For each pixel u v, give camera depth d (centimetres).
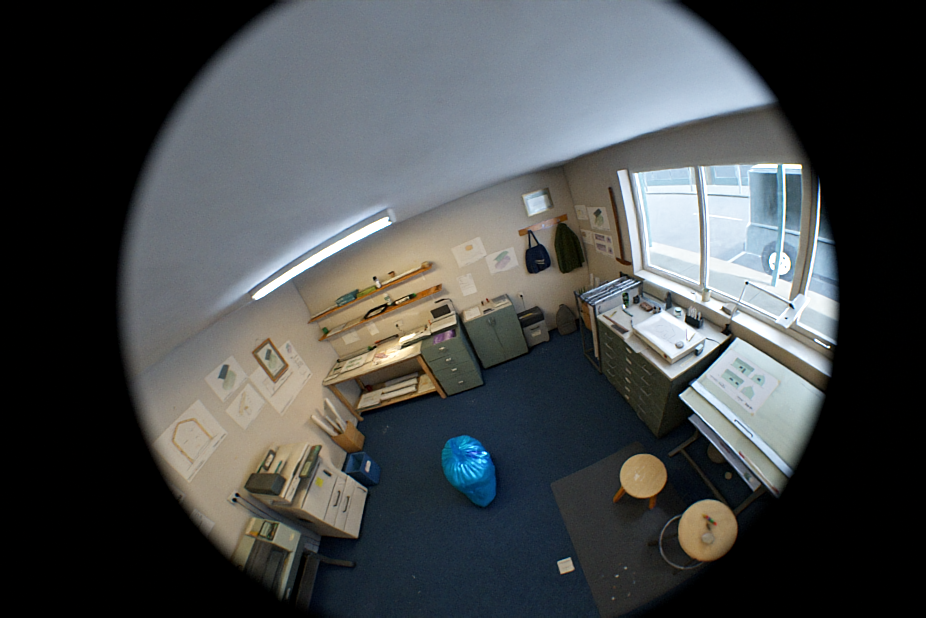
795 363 62.4
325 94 15.3
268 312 229.7
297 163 25.4
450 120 36.3
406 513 168.3
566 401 235.9
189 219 17.2
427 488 191.2
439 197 185.1
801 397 49.6
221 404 129.0
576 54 20.7
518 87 29.4
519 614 71.2
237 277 66.1
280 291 261.4
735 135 65.3
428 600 89.4
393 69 16.4
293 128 17.5
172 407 82.0
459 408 285.7
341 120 21.5
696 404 100.5
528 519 138.4
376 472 214.7
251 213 30.2
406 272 295.7
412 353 275.9
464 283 325.0
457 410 283.5
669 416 135.8
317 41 8.7
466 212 290.4
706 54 16.1
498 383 303.8
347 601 84.5
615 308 206.6
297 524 133.7
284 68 9.4
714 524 48.9
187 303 45.1
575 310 361.3
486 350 319.3
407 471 216.1
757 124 49.6
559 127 65.2
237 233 33.2
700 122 82.0
